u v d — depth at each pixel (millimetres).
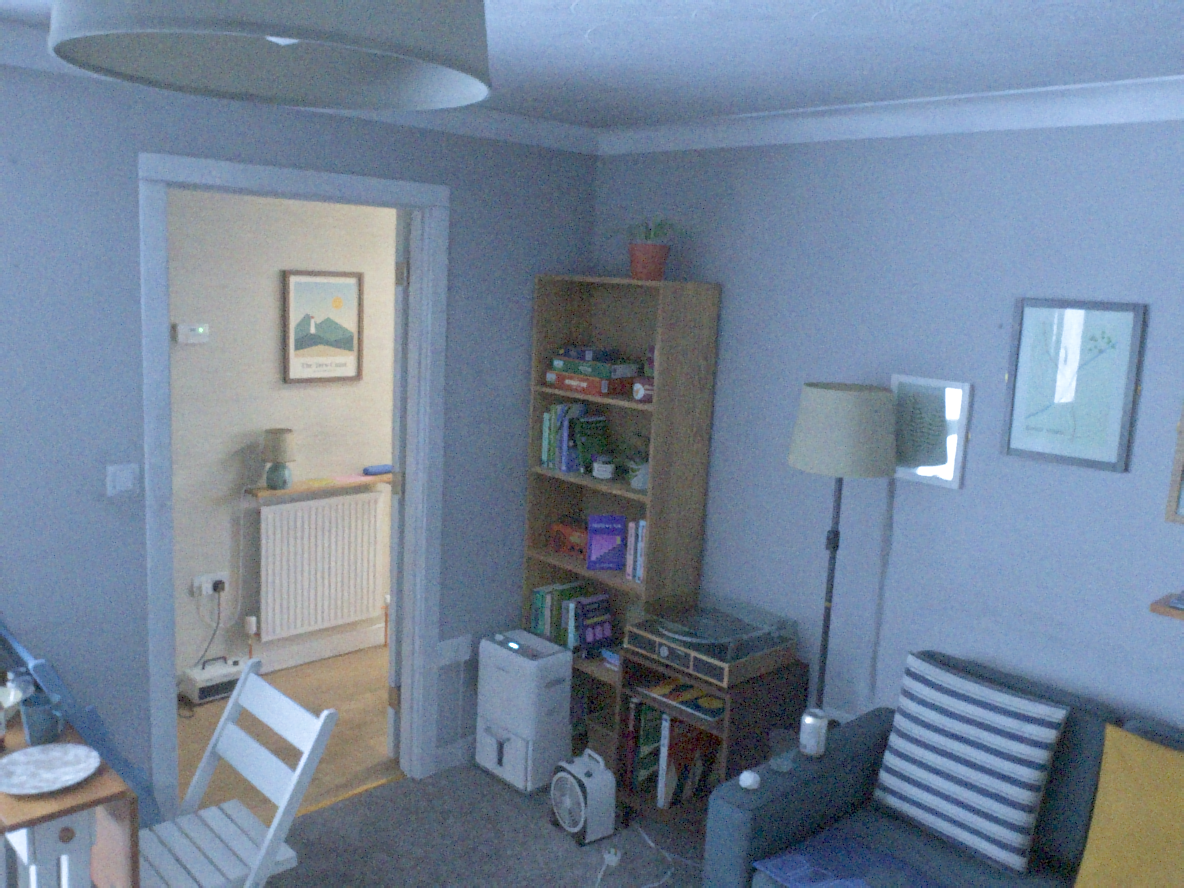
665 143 3568
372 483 4605
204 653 4302
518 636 3718
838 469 2833
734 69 2527
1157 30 1953
